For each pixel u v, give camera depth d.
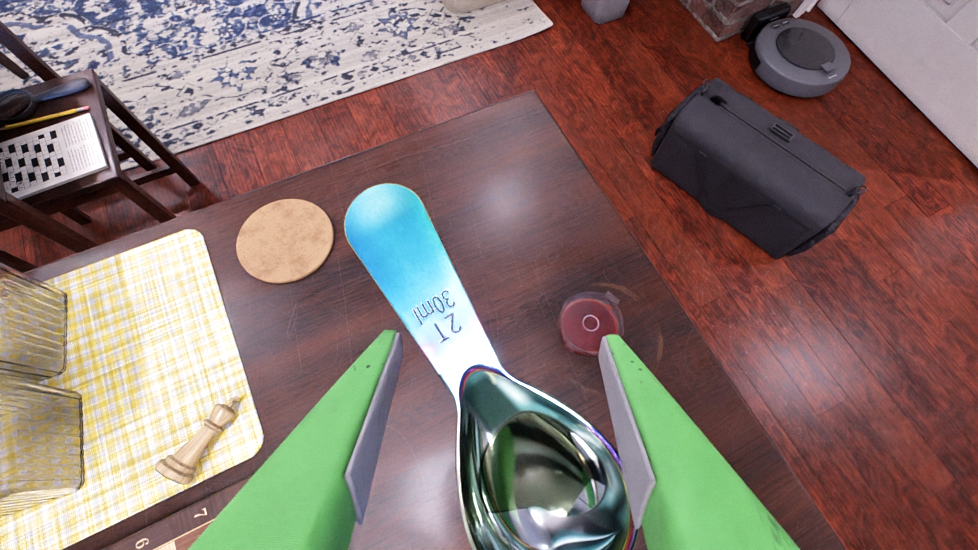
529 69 1.603
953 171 1.530
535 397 0.133
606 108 1.554
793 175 1.184
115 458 0.398
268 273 0.467
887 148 1.553
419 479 0.406
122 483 0.391
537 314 0.471
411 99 1.524
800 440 1.168
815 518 0.412
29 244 1.258
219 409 0.398
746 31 1.684
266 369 0.436
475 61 1.603
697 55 1.673
